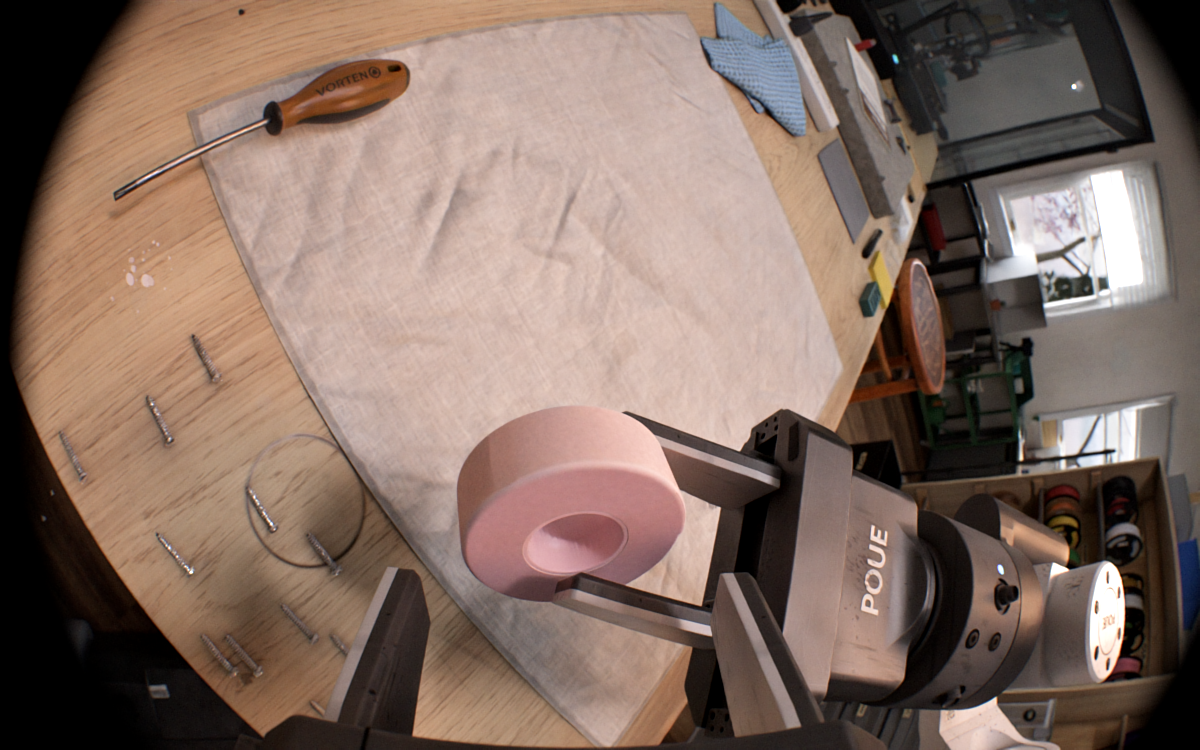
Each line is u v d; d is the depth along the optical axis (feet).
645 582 1.310
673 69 1.719
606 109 1.437
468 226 1.078
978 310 10.945
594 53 1.434
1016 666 0.577
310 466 0.798
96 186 0.523
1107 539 4.970
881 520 0.625
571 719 1.084
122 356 0.569
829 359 2.255
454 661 0.923
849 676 0.513
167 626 0.552
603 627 1.193
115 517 0.525
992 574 0.588
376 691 0.287
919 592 0.581
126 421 0.565
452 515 0.976
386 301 0.935
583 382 1.256
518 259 1.163
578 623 1.145
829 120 2.568
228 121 0.709
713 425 1.588
